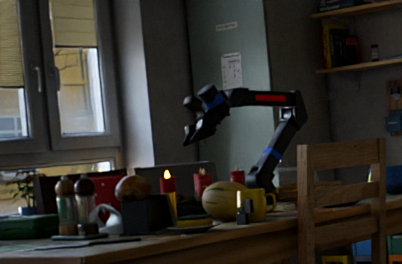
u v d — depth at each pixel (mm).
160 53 5987
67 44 5738
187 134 3335
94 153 5845
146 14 5918
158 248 2575
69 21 5748
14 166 5416
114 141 5940
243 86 5928
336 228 3095
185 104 3333
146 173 3972
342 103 6204
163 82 5991
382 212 3286
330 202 3064
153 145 5894
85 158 5790
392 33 5970
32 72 5498
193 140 3286
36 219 3107
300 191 2986
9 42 5429
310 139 6078
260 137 5878
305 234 2985
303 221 2987
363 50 6093
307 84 6089
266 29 5820
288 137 3543
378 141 3260
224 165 6049
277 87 5862
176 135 6047
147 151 5915
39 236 3111
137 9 5891
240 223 2933
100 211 3054
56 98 5628
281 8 5938
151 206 2879
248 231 2851
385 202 3297
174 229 2776
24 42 5488
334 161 3064
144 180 2911
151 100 5905
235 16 5931
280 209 3249
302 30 6084
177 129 6057
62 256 2437
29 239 3118
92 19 5874
